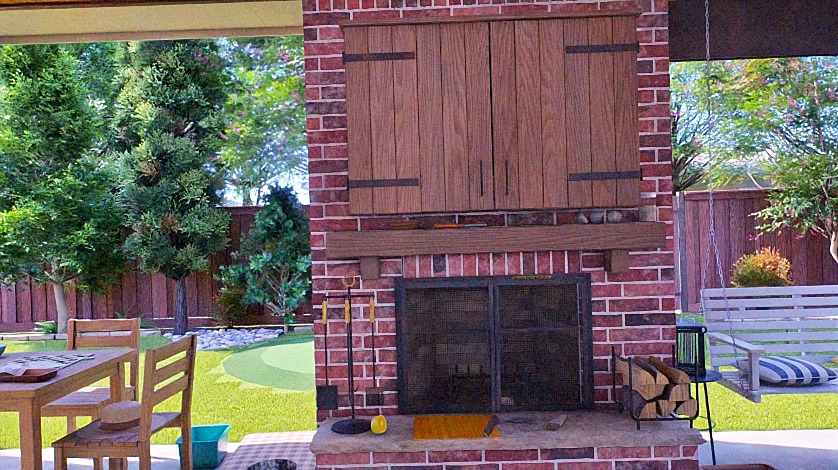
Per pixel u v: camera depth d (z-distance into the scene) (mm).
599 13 2892
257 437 3849
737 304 3779
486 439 2761
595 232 2940
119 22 4035
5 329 9430
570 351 3131
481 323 3722
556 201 2924
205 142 8675
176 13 3903
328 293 3175
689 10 3877
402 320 3139
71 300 9412
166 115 8067
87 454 2807
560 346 3438
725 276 9229
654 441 2737
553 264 3151
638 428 2802
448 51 2926
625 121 2913
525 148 2924
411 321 3371
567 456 2772
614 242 2939
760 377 3386
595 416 3036
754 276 8497
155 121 7945
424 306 3566
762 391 3248
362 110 2937
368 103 2936
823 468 3364
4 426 4548
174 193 8417
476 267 3161
